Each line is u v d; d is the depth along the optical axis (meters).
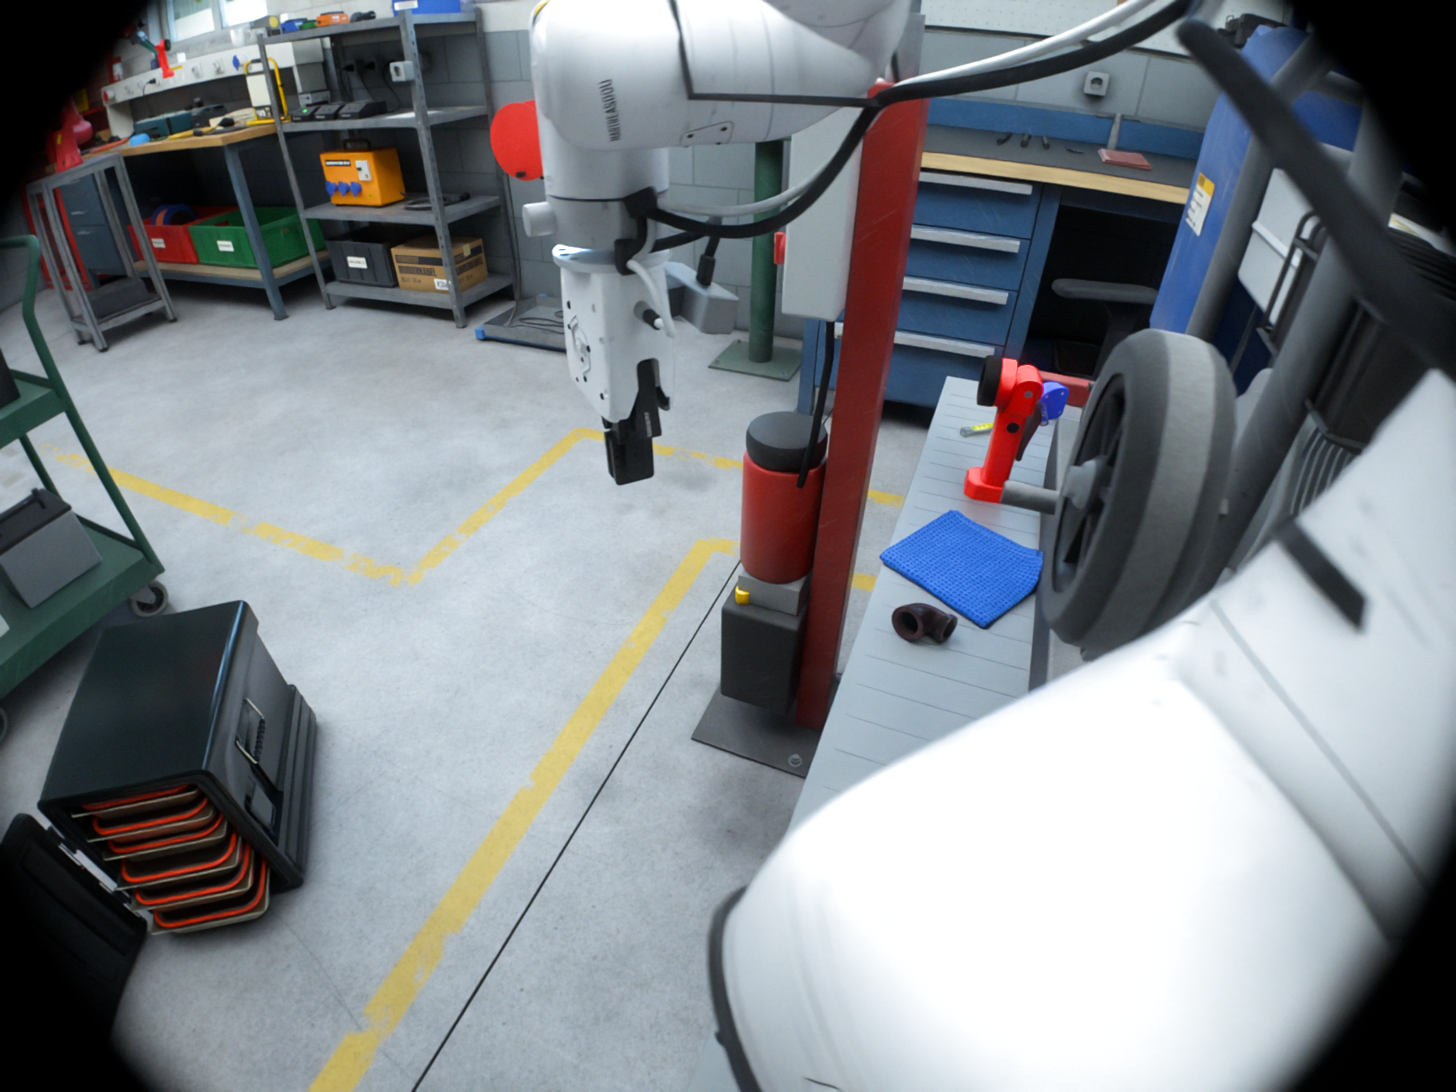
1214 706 0.117
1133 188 1.617
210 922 0.973
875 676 0.661
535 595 1.698
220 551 1.823
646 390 0.448
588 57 0.268
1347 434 0.293
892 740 0.603
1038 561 0.759
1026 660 0.678
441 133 3.047
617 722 1.399
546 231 0.399
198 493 2.051
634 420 0.472
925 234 1.894
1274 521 0.434
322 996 0.968
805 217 0.762
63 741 0.891
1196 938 0.083
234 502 2.011
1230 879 0.088
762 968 0.142
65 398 1.248
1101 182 1.639
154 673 1.004
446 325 3.144
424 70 2.883
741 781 1.295
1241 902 0.086
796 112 0.323
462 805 1.246
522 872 1.148
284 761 1.159
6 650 1.278
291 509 1.982
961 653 0.685
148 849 0.909
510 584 1.729
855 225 0.789
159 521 1.934
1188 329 0.624
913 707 0.632
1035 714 0.127
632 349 0.423
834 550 1.086
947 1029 0.085
